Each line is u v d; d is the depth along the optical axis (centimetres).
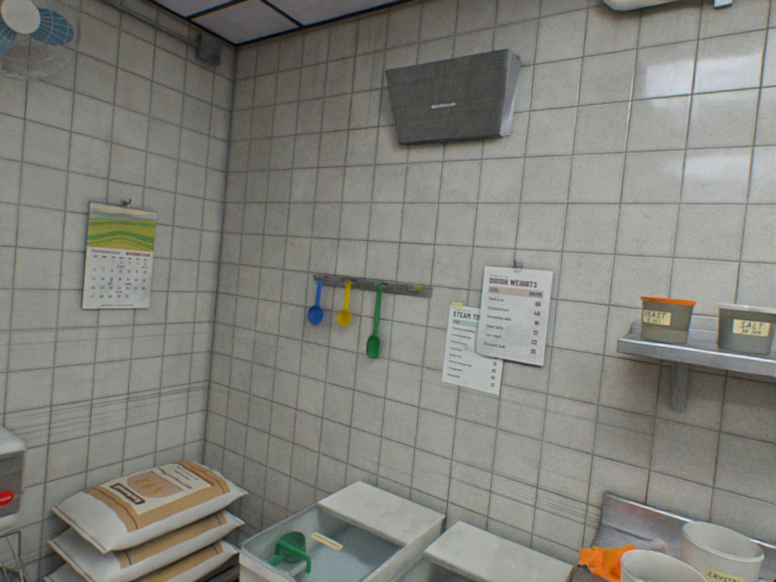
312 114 215.6
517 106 164.2
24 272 179.5
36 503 190.2
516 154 164.0
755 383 127.1
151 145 214.3
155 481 203.9
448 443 175.2
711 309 132.8
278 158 226.7
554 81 157.6
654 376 139.9
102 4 192.5
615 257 146.3
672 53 139.4
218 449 245.3
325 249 209.5
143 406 223.0
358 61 202.1
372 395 194.1
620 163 146.2
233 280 242.2
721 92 132.7
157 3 208.7
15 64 171.3
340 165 206.1
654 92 141.7
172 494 195.2
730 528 129.2
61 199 187.2
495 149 168.1
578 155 152.9
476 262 171.0
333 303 206.3
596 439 148.0
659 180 140.4
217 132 241.2
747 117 129.4
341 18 206.7
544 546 155.7
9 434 139.0
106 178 200.1
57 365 191.7
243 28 224.9
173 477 208.8
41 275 184.1
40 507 191.6
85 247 196.0
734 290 130.0
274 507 222.6
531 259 160.3
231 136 245.7
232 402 240.3
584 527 149.3
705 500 132.4
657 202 140.5
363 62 200.7
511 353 161.4
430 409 179.6
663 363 138.7
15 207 175.3
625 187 145.3
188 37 223.8
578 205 152.5
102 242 199.5
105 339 206.0
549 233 157.3
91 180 195.4
